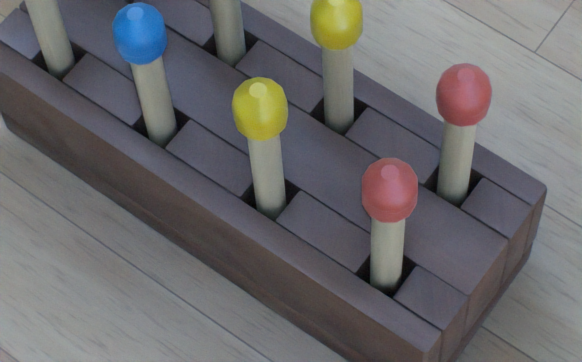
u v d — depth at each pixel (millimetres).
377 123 377
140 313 401
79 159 405
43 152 423
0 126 431
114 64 389
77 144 396
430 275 357
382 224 328
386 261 345
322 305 368
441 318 352
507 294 399
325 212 366
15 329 401
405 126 377
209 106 382
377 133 376
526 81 430
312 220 365
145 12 337
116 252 410
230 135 378
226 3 368
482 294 368
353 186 369
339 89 363
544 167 417
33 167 424
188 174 373
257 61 387
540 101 427
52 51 382
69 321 401
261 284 387
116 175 394
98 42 393
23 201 419
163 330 399
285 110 329
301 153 374
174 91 384
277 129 331
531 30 438
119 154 379
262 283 385
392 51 437
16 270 409
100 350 397
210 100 383
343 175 371
